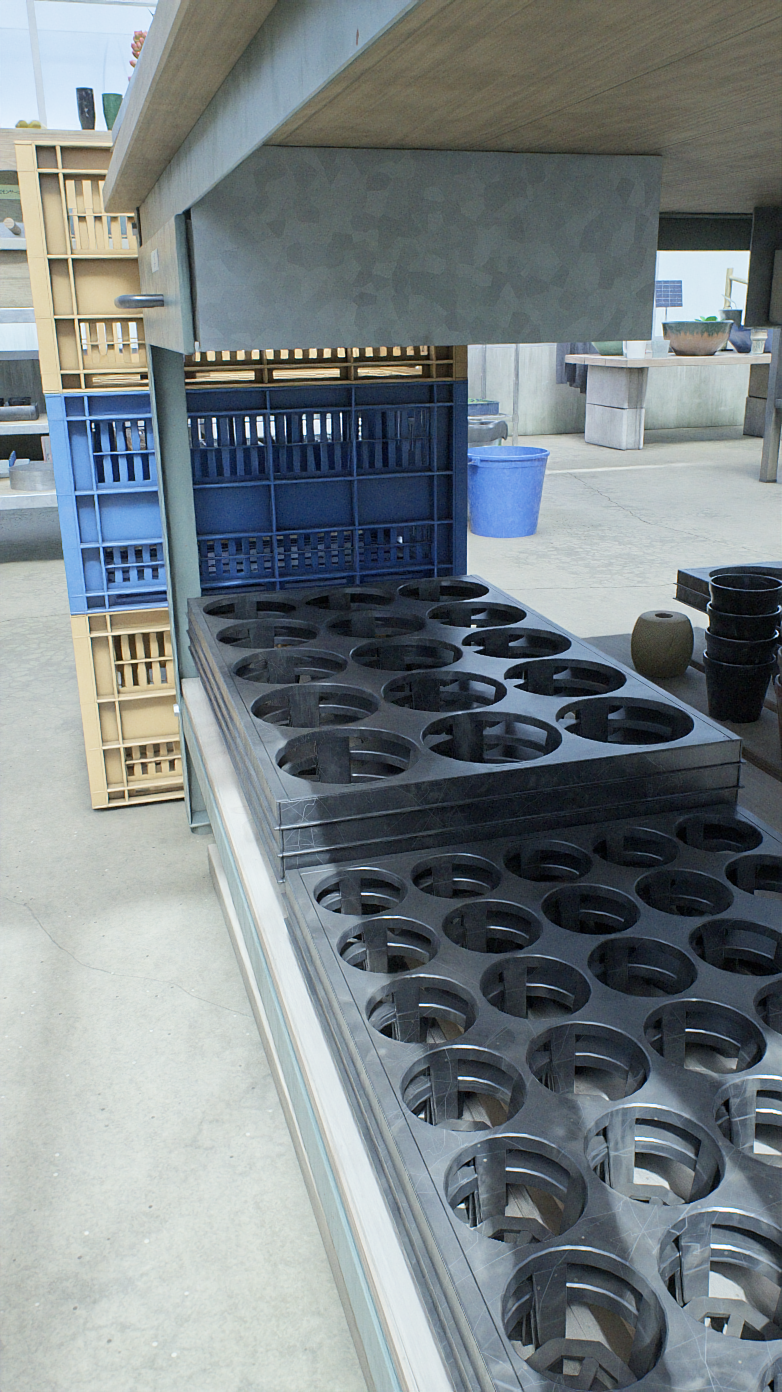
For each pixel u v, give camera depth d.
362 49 0.301
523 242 0.797
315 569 1.422
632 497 3.780
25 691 1.900
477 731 0.876
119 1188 0.810
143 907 1.196
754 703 1.140
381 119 0.641
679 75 0.534
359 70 0.512
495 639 1.106
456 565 1.457
